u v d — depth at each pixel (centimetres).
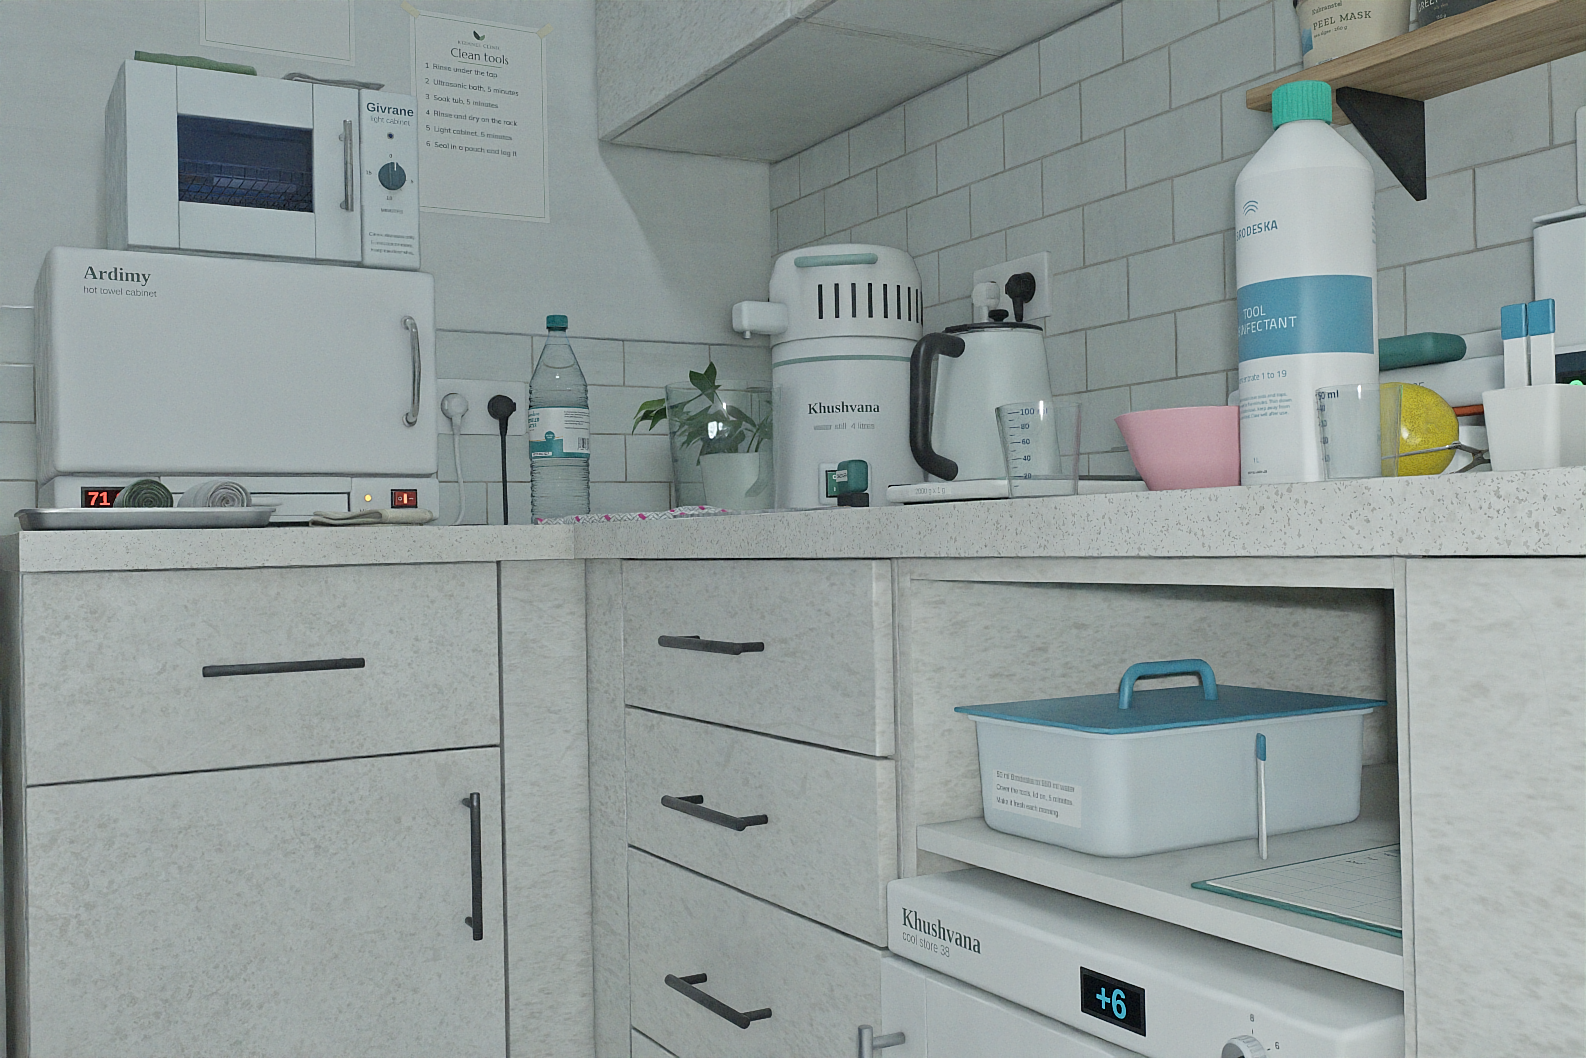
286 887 152.0
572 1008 166.9
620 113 222.6
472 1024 161.3
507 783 163.7
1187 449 101.4
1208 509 82.9
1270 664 134.9
